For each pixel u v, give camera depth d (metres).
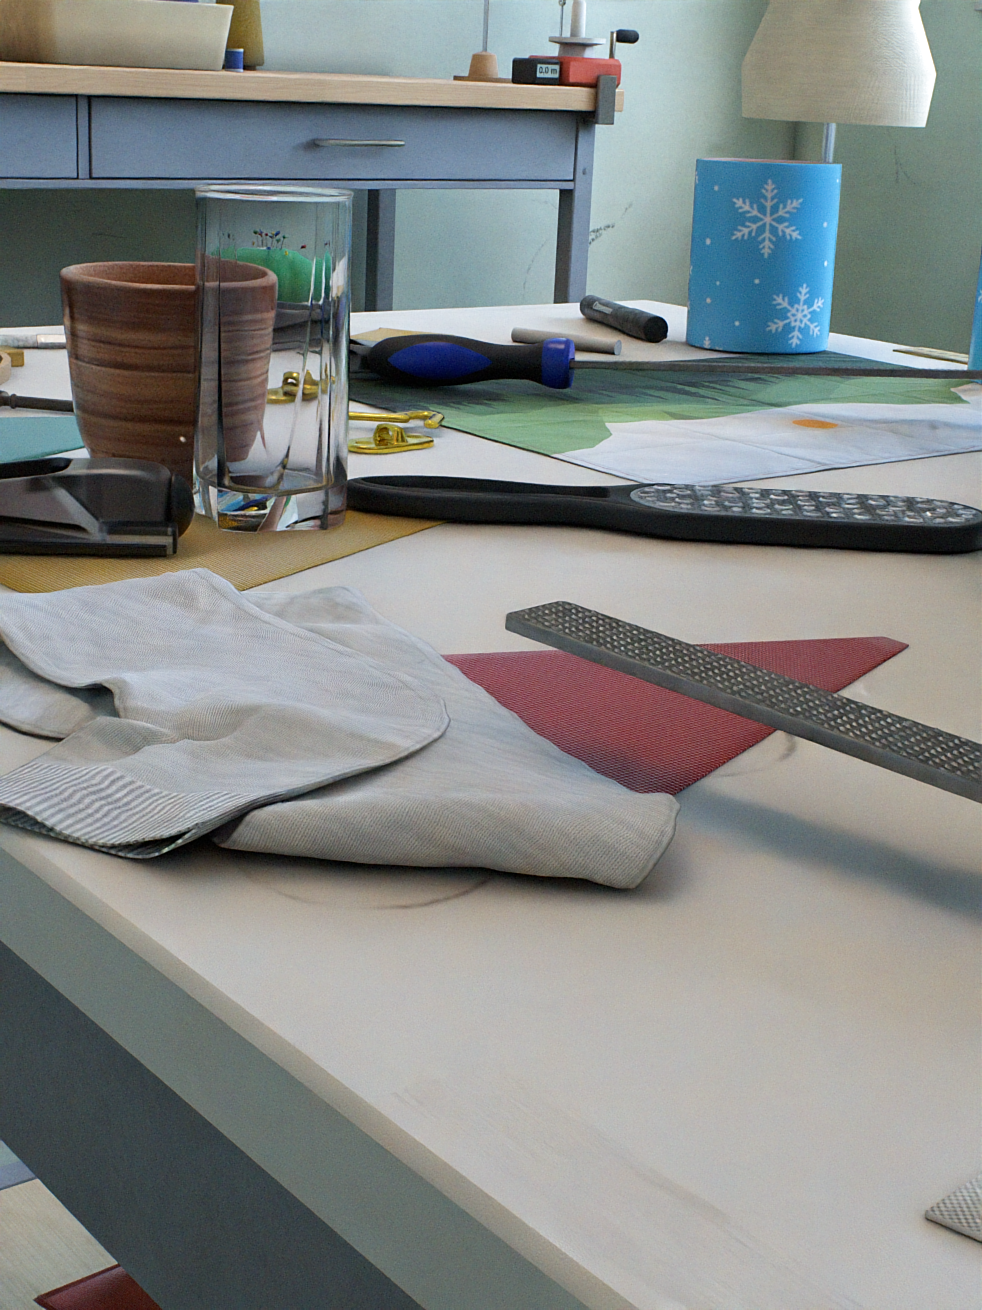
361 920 0.409
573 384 1.115
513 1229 0.305
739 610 0.662
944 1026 0.375
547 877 0.435
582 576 0.697
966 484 0.892
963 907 0.430
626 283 4.056
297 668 0.555
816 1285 0.292
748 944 0.406
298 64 3.457
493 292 3.851
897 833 0.471
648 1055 0.358
